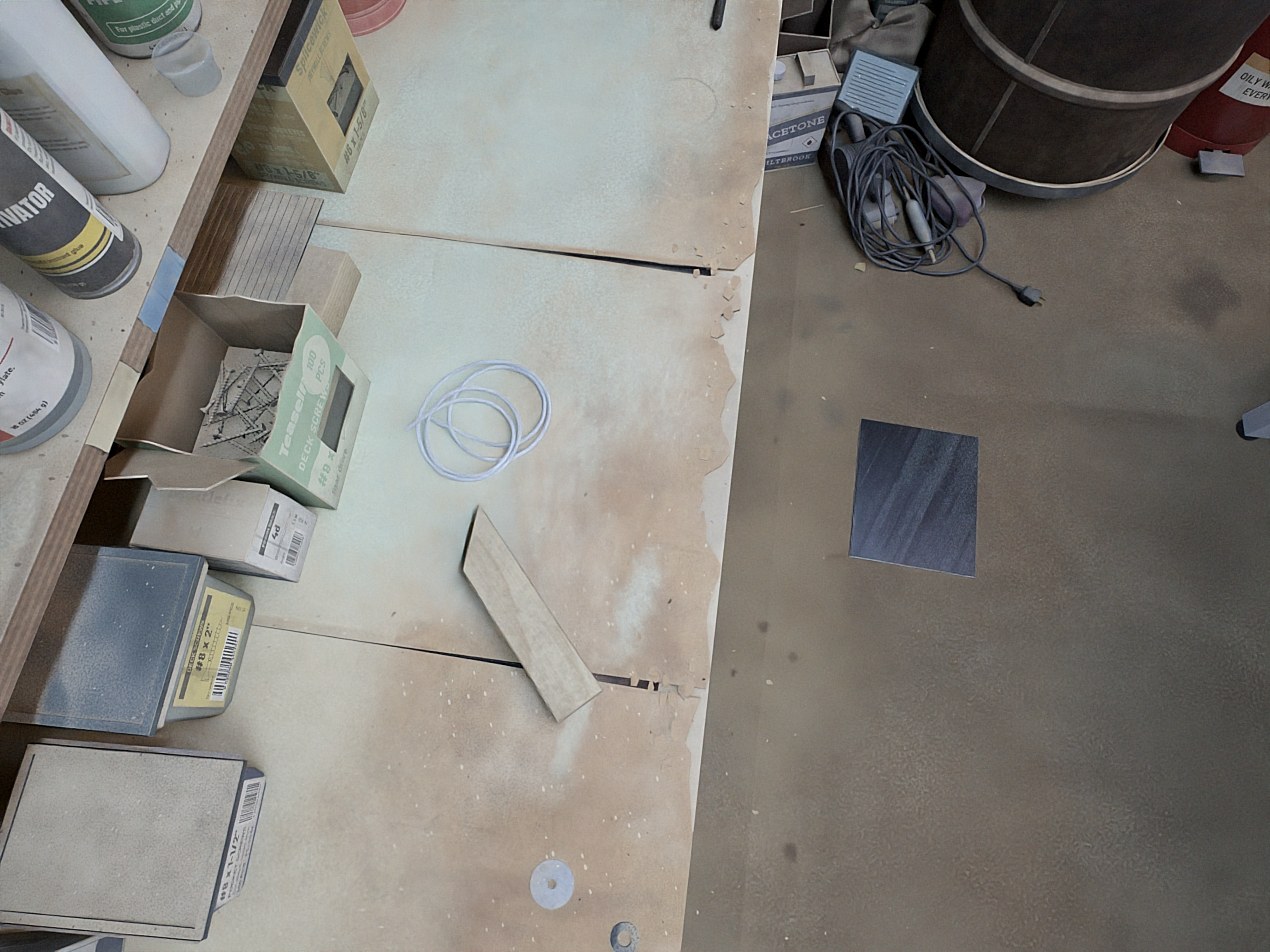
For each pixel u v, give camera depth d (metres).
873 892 1.276
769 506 1.506
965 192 1.650
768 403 1.582
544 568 0.598
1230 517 1.491
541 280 0.688
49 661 0.466
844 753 1.350
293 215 0.688
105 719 0.455
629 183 0.723
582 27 0.792
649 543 0.605
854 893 1.276
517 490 0.620
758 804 1.323
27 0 0.337
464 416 0.643
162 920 0.458
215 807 0.479
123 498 0.621
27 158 0.338
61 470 0.374
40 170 0.346
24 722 0.453
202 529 0.524
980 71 1.505
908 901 1.271
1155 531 1.483
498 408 0.641
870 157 1.612
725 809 1.321
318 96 0.649
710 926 1.261
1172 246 1.704
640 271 0.690
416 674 0.572
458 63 0.776
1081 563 1.463
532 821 0.537
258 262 0.671
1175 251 1.700
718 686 1.391
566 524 0.610
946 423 1.563
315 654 0.578
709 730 1.365
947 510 1.495
